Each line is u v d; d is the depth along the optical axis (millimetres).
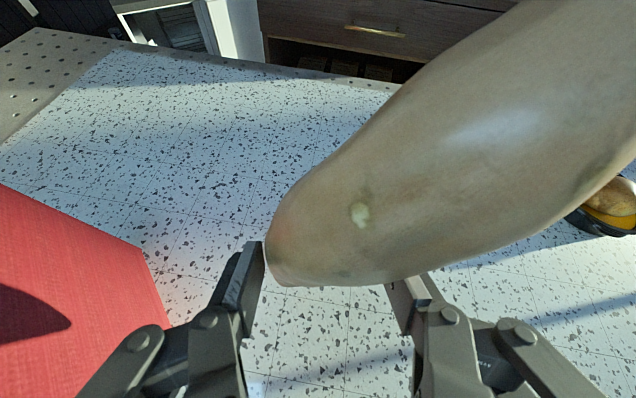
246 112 519
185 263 344
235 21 1249
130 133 466
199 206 393
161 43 1471
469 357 59
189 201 397
